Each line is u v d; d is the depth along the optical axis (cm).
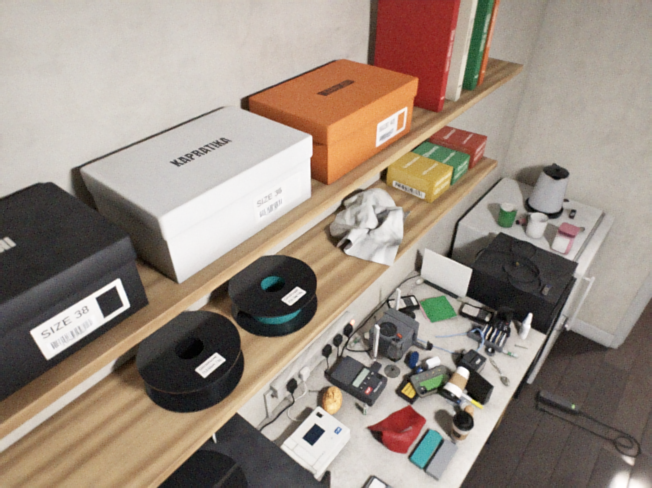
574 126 227.9
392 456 145.7
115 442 82.5
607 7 196.6
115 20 67.1
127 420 85.8
